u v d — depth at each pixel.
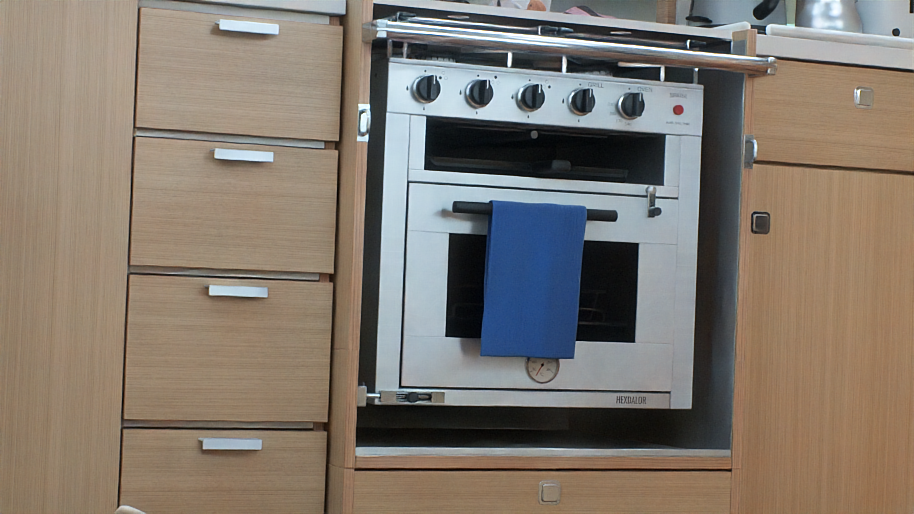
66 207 2.649
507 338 2.842
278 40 2.764
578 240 2.885
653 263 2.989
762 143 3.074
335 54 2.797
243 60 2.745
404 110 2.833
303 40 2.779
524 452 2.860
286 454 2.770
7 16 2.618
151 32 2.694
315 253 2.786
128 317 2.683
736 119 3.019
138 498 2.688
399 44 3.260
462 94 2.868
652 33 3.009
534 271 2.858
